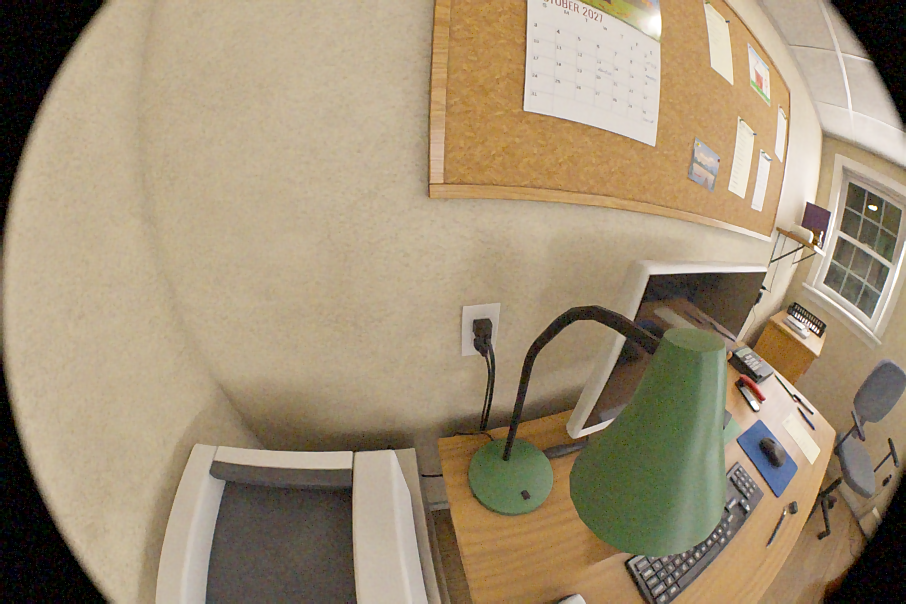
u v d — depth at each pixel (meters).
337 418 0.530
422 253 0.395
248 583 0.134
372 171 0.319
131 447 0.139
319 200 0.318
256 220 0.303
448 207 0.369
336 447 0.585
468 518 0.371
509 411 0.652
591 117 0.325
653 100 0.320
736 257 0.624
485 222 0.393
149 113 0.147
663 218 0.467
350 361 0.461
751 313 0.912
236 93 0.205
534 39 0.252
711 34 0.236
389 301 0.421
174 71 0.135
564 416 0.576
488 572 0.283
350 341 0.440
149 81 0.116
